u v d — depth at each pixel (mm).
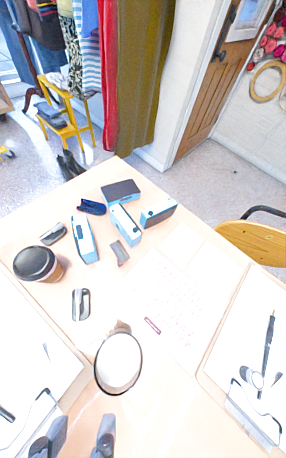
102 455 112
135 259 414
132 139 1199
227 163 2001
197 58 923
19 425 247
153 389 299
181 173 1750
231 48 1156
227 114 1957
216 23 846
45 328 309
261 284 438
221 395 310
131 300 364
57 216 433
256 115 1788
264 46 1438
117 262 365
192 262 436
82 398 277
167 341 338
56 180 1403
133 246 425
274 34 1335
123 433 266
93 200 479
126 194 464
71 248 398
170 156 1584
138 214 483
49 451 122
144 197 520
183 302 382
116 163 573
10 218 407
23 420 250
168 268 417
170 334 345
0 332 294
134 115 1058
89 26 725
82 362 297
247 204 1700
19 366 269
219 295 406
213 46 950
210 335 359
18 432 243
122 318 345
